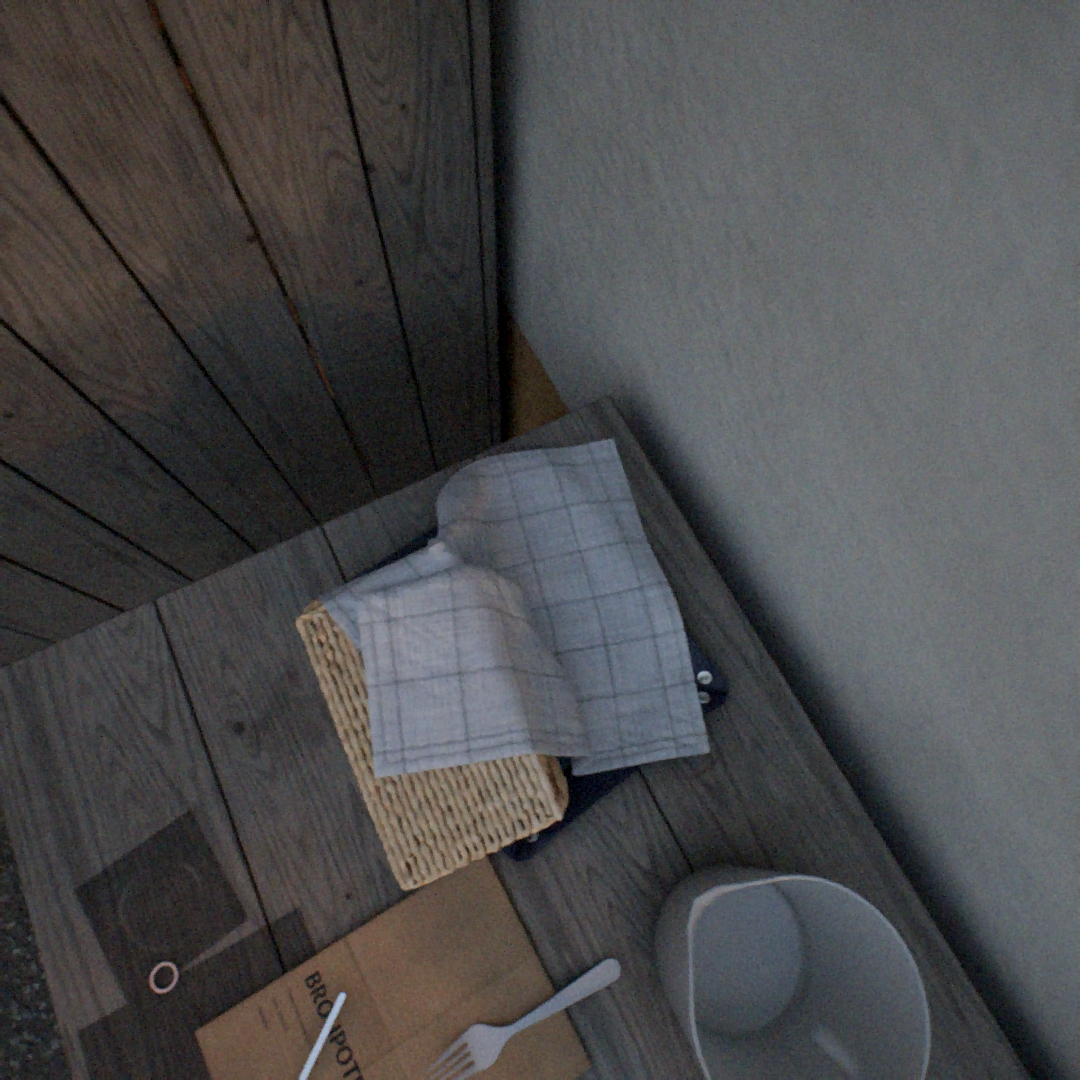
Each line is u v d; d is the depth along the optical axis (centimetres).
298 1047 53.9
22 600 105.5
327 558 67.7
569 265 78.4
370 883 58.4
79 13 47.4
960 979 58.3
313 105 61.1
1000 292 33.0
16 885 131.3
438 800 49.8
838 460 49.7
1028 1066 62.4
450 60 63.7
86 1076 52.9
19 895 130.8
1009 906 54.3
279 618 65.5
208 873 58.0
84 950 55.7
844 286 41.9
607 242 67.6
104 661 63.3
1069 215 28.8
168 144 57.8
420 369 104.0
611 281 70.5
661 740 61.7
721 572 76.9
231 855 58.5
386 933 56.8
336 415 103.4
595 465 72.0
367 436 113.1
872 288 40.0
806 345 47.4
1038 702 42.2
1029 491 36.3
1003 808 49.7
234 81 56.2
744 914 58.7
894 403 42.3
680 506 79.4
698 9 43.0
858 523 50.7
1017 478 36.6
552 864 59.6
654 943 57.5
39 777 59.8
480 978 56.1
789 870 60.4
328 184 68.7
